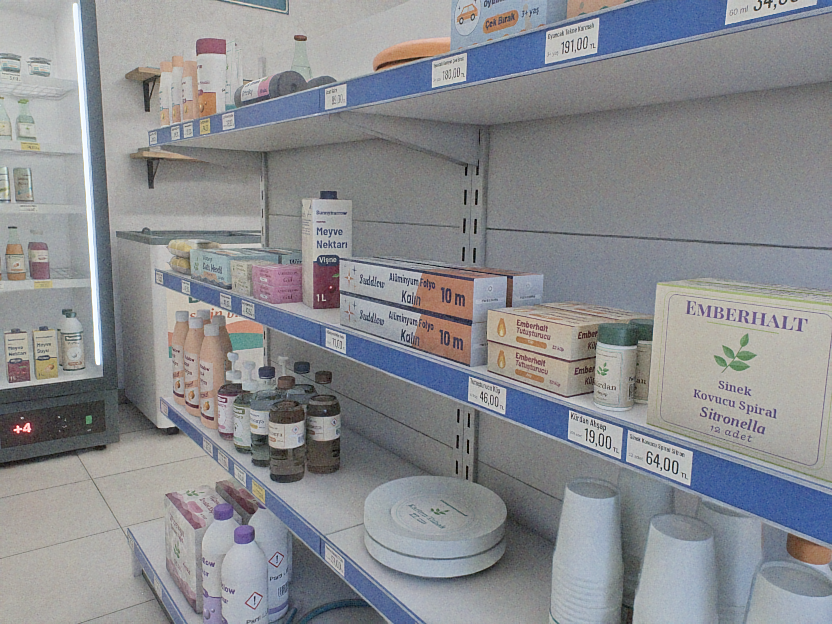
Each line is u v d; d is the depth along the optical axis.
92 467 2.596
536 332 0.697
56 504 2.285
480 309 0.785
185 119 1.539
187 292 1.560
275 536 1.411
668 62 0.627
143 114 3.255
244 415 1.426
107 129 3.175
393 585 0.960
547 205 1.048
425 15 1.259
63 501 2.308
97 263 2.620
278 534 1.416
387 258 1.024
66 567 1.904
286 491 1.259
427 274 0.844
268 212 1.901
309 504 1.207
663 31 0.532
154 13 3.225
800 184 0.748
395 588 0.952
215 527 1.367
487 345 0.797
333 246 1.178
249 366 1.434
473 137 1.142
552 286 1.052
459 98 0.856
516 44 0.659
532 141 1.064
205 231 3.405
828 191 0.727
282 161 1.802
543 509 1.106
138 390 3.085
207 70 1.435
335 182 1.580
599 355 0.633
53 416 2.613
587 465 1.023
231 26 3.438
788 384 0.495
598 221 0.971
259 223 3.666
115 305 3.301
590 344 0.678
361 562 1.018
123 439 2.896
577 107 0.916
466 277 0.783
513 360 0.730
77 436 2.675
